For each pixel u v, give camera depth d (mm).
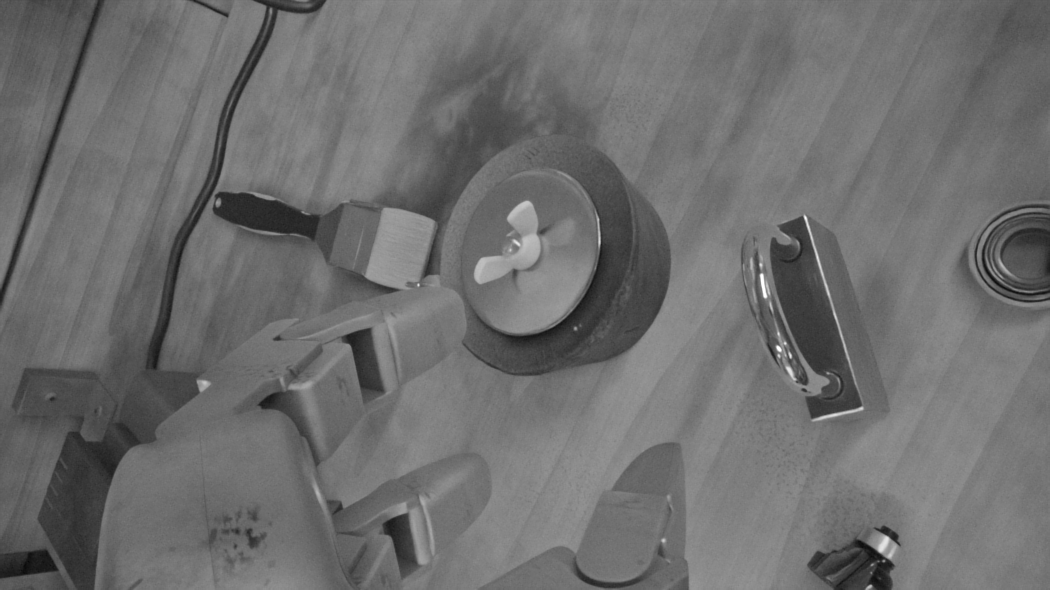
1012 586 211
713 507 265
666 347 284
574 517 297
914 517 227
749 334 266
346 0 438
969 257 223
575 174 271
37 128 473
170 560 111
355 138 414
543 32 344
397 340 202
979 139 232
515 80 350
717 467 266
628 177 306
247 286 455
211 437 138
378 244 377
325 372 173
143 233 545
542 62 342
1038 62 226
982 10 237
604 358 289
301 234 416
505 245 267
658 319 288
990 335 223
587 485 296
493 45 362
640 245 255
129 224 535
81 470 391
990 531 216
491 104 356
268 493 124
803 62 269
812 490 246
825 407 215
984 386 222
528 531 309
